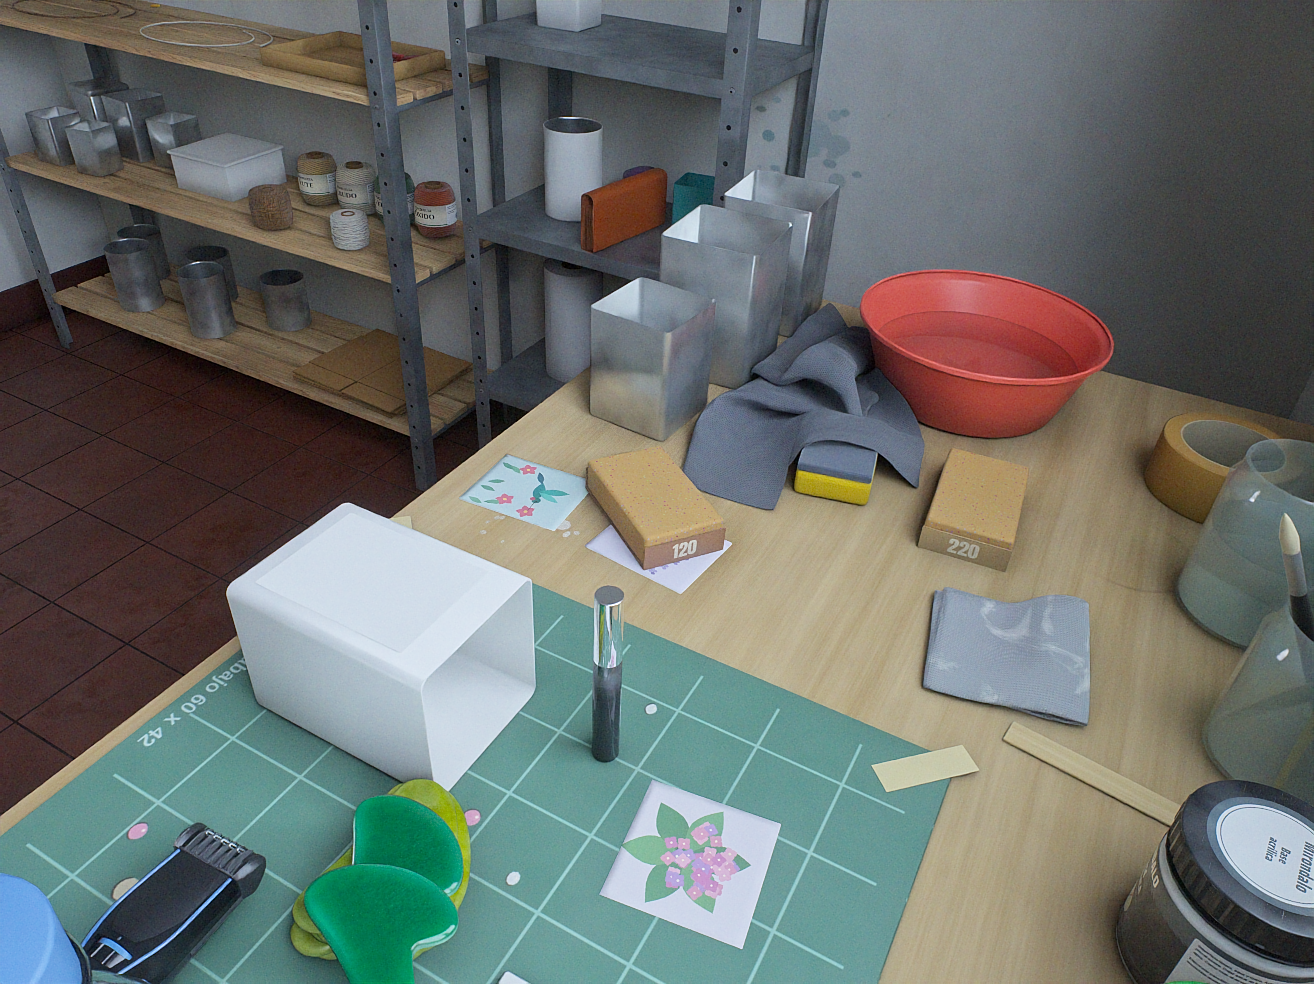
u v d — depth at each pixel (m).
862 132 1.569
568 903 0.480
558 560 0.697
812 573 0.698
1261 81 1.283
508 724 0.569
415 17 1.871
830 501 0.771
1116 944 0.479
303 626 0.497
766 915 0.479
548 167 1.644
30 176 2.483
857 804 0.535
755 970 0.457
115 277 2.313
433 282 2.202
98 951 0.418
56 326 2.452
